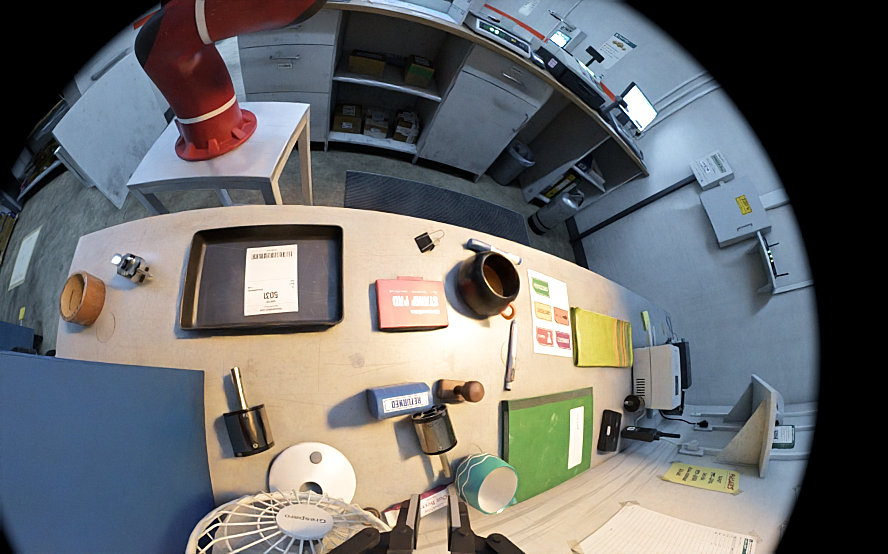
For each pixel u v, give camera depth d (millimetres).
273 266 307
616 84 612
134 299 243
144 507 123
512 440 375
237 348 290
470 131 966
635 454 478
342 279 308
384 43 649
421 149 1137
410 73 684
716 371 621
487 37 429
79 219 604
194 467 226
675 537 146
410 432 347
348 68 645
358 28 531
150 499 135
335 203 1122
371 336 343
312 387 315
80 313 177
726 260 468
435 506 330
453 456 363
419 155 1182
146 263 250
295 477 271
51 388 52
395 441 340
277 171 372
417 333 363
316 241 328
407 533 112
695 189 517
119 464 107
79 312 174
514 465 373
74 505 51
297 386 309
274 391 300
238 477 274
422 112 1042
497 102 742
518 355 416
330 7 253
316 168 1106
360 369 335
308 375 315
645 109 470
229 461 273
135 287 244
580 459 430
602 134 748
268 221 312
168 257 263
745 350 417
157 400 171
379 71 672
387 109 1164
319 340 323
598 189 1260
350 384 329
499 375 400
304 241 323
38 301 476
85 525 53
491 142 1024
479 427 380
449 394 349
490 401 390
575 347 463
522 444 381
